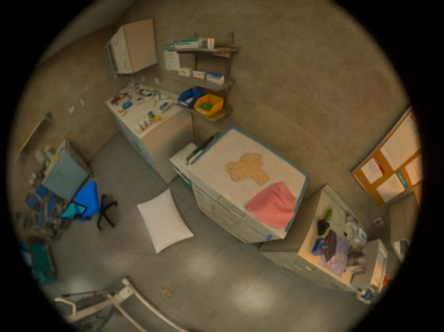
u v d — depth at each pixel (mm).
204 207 1191
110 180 1753
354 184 504
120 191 1669
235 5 240
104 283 865
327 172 673
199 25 456
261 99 718
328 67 270
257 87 669
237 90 782
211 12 332
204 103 909
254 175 729
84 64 701
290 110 630
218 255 1322
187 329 698
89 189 1106
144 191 1693
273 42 365
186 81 730
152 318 732
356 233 501
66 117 980
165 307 885
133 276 1066
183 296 1014
